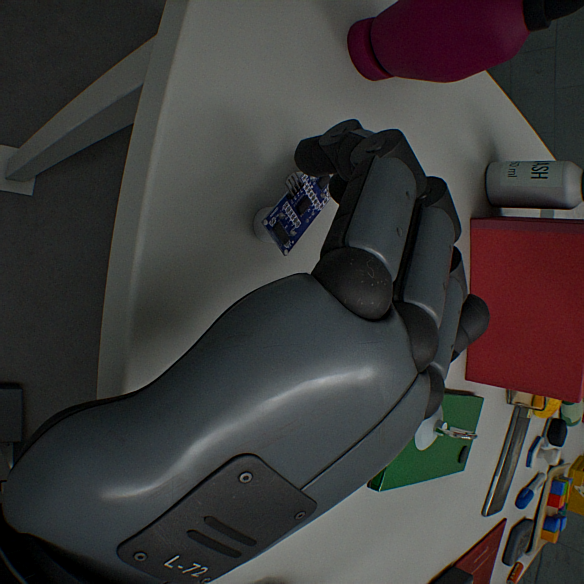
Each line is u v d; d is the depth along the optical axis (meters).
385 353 0.097
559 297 0.313
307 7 0.217
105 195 0.959
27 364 0.865
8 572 0.074
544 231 0.315
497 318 0.356
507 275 0.344
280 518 0.099
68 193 0.898
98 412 0.090
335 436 0.096
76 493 0.080
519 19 0.179
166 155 0.175
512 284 0.342
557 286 0.314
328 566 0.281
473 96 0.359
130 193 0.182
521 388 0.346
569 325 0.310
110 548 0.083
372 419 0.100
